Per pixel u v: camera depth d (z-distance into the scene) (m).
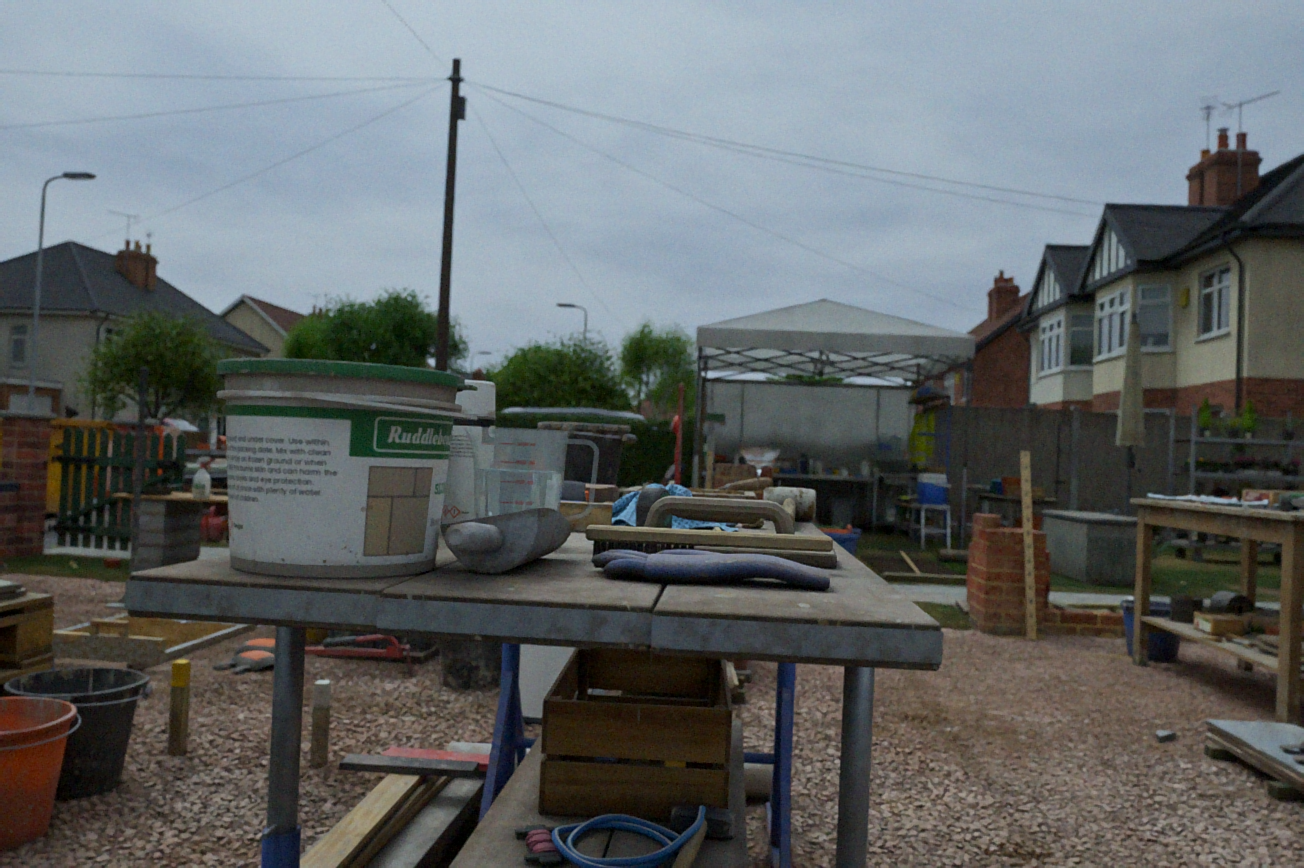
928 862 2.278
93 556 7.007
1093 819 2.583
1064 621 5.563
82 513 7.051
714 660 2.173
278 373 0.844
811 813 2.559
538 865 1.501
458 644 3.690
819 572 0.934
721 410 13.967
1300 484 13.514
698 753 1.704
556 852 1.523
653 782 1.706
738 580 0.981
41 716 2.311
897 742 3.245
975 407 13.871
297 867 1.114
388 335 39.350
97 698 2.399
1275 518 3.534
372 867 1.813
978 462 13.843
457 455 1.340
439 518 0.955
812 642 0.771
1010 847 2.372
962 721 3.564
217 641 4.353
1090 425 13.744
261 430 0.859
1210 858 2.347
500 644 3.749
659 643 0.780
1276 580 8.969
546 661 3.286
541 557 1.114
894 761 3.049
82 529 7.054
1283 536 3.525
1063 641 5.332
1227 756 3.178
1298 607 3.456
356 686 3.691
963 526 10.766
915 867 2.239
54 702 2.311
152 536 6.166
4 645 2.581
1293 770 2.781
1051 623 5.569
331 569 0.861
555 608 0.799
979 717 3.625
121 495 6.155
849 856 1.056
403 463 0.889
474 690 3.699
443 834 2.003
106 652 3.755
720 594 0.874
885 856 2.306
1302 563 3.459
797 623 0.773
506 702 2.248
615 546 1.090
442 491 0.954
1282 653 3.496
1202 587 8.129
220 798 2.473
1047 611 5.576
